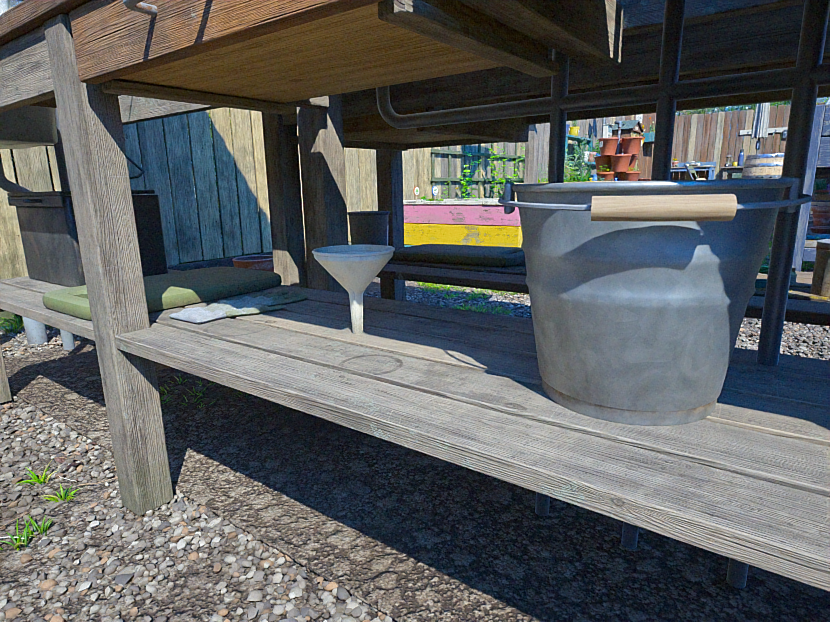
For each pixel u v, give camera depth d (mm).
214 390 1351
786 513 329
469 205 3117
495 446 422
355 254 678
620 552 728
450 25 456
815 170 2208
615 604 638
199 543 770
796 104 534
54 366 1567
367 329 780
